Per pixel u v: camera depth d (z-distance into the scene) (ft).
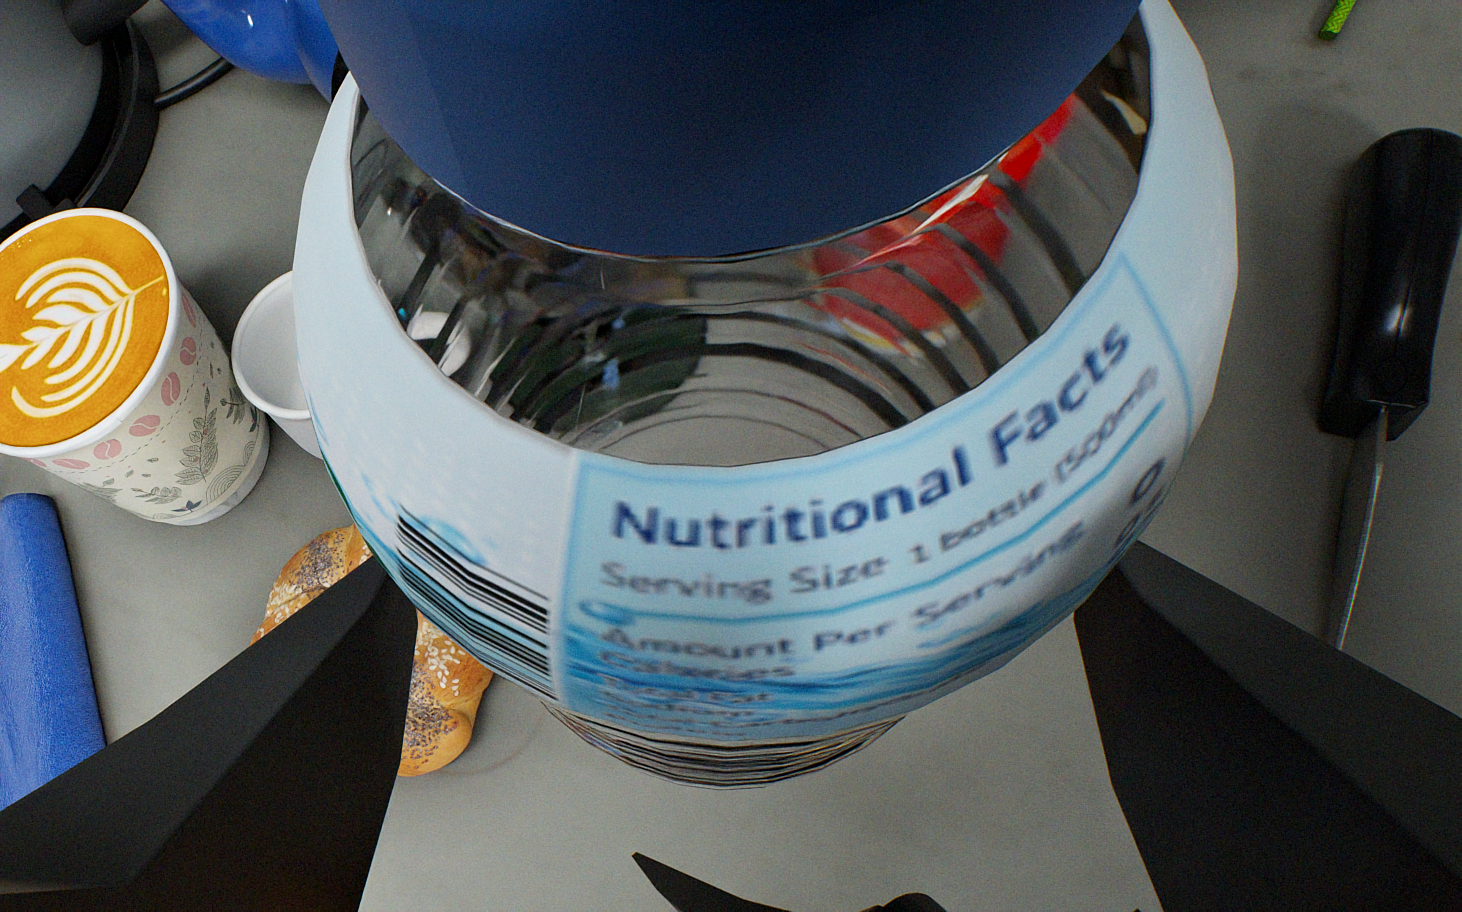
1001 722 1.224
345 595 0.383
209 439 1.469
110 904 0.256
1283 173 1.291
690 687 0.265
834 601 0.231
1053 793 1.188
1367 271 1.155
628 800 1.330
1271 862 0.264
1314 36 1.323
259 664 0.348
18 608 1.638
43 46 1.722
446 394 0.235
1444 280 1.127
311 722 0.339
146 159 1.887
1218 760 0.281
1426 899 0.215
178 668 1.588
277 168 1.795
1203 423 1.243
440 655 1.364
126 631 1.635
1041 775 1.197
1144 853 0.323
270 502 1.617
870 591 0.230
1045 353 0.204
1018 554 0.230
